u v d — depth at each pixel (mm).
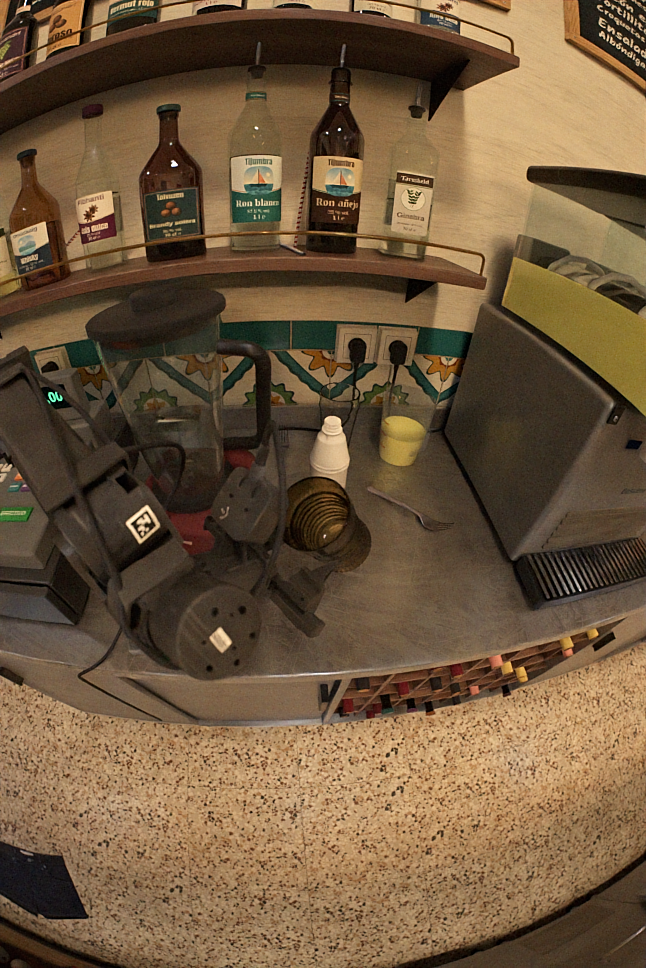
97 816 767
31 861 529
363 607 529
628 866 494
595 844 639
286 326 679
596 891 466
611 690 1127
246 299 628
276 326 677
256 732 1093
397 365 719
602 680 1170
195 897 615
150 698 675
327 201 394
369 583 560
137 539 209
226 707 821
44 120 261
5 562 392
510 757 997
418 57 227
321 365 752
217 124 366
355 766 1016
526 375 495
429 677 704
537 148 379
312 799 927
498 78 276
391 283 622
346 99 287
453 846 773
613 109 245
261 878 702
